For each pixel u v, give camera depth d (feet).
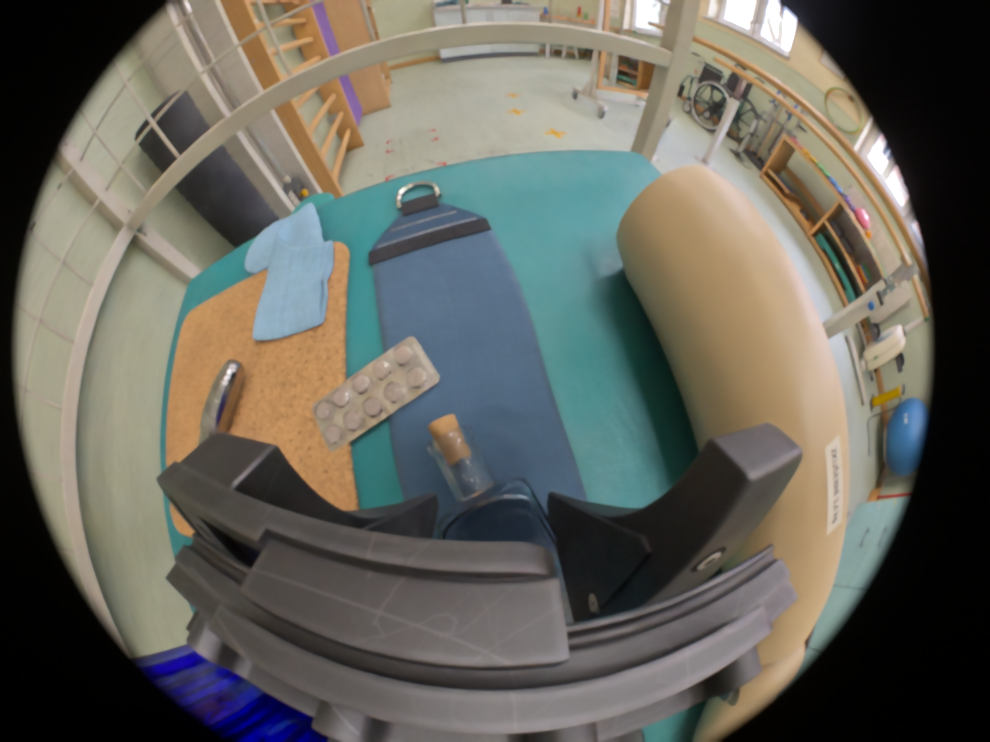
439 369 0.585
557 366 0.569
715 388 0.322
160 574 0.379
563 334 0.594
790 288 0.216
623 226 0.480
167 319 0.998
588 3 5.051
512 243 0.699
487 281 0.654
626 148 4.053
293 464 0.522
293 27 1.635
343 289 0.681
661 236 0.381
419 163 4.147
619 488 0.463
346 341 0.638
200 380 0.635
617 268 0.646
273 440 0.546
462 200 0.783
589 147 4.054
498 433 0.527
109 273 0.462
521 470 0.496
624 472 0.473
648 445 0.486
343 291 0.679
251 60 1.030
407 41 0.538
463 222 0.729
